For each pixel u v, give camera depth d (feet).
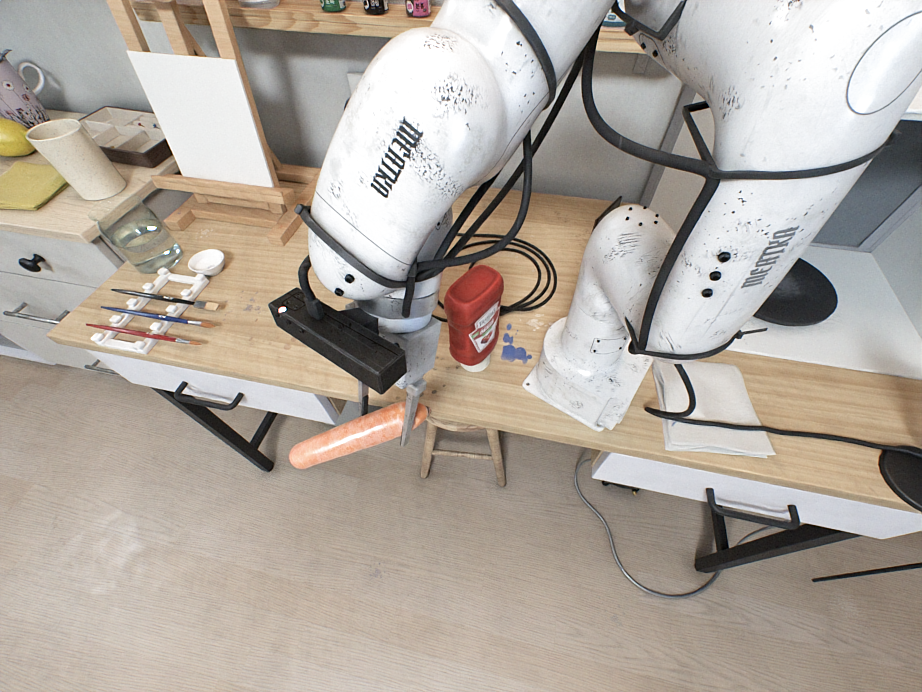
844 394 1.863
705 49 0.617
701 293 0.823
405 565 3.602
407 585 3.508
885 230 2.296
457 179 0.703
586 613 3.373
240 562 3.634
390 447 4.273
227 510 3.907
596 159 2.701
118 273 2.414
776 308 2.074
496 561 3.612
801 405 1.832
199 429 4.427
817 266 2.353
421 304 1.070
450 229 0.975
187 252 2.525
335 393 1.920
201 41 2.650
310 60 2.593
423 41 0.608
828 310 2.061
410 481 4.053
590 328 1.453
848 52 0.487
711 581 3.484
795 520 1.781
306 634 3.310
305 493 3.995
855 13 0.469
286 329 1.067
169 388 2.412
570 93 2.420
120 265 2.614
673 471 1.814
